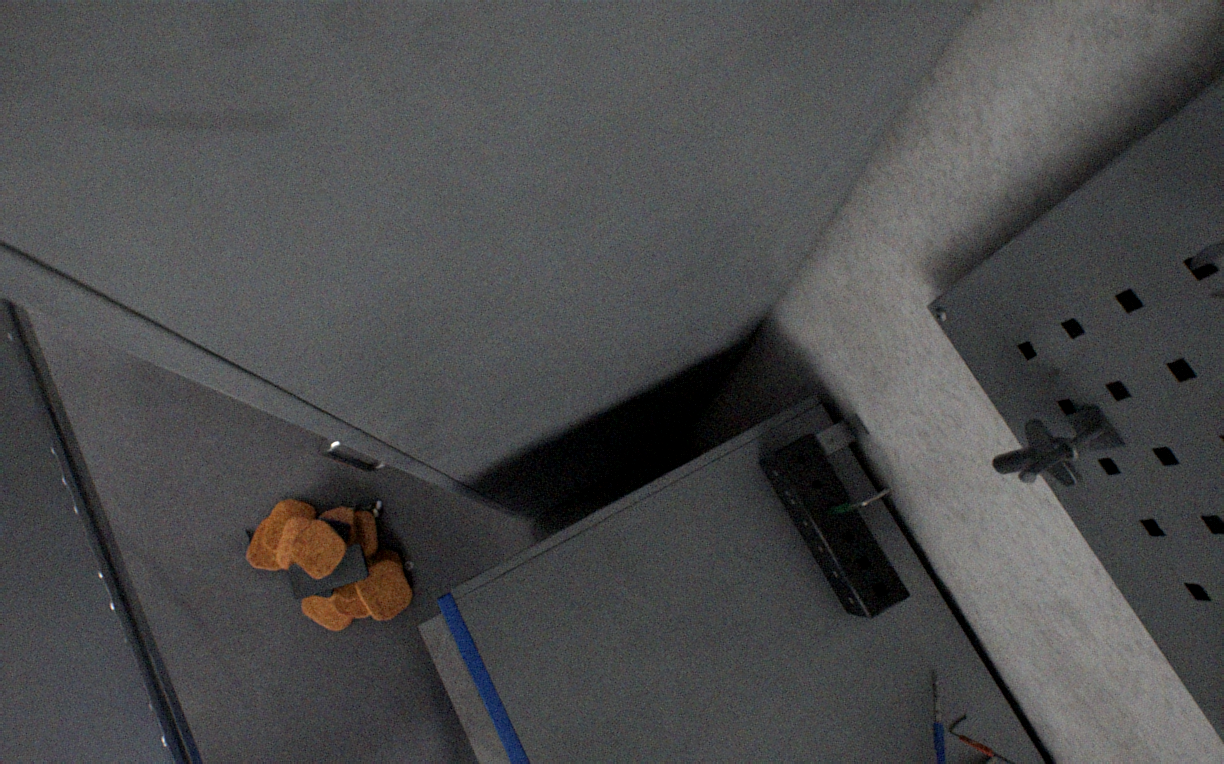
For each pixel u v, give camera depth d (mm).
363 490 1515
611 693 646
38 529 654
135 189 180
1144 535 370
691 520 680
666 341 615
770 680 646
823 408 703
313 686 1428
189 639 1452
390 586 1427
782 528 677
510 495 996
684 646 654
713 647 654
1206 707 389
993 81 344
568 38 208
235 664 1440
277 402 345
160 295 223
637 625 659
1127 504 370
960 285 409
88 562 695
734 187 374
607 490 1506
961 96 366
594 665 652
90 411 1565
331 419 401
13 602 585
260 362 294
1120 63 283
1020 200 364
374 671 1432
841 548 613
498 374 467
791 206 449
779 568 669
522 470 855
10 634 567
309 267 249
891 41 311
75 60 143
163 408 1564
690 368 789
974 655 648
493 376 465
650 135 282
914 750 631
